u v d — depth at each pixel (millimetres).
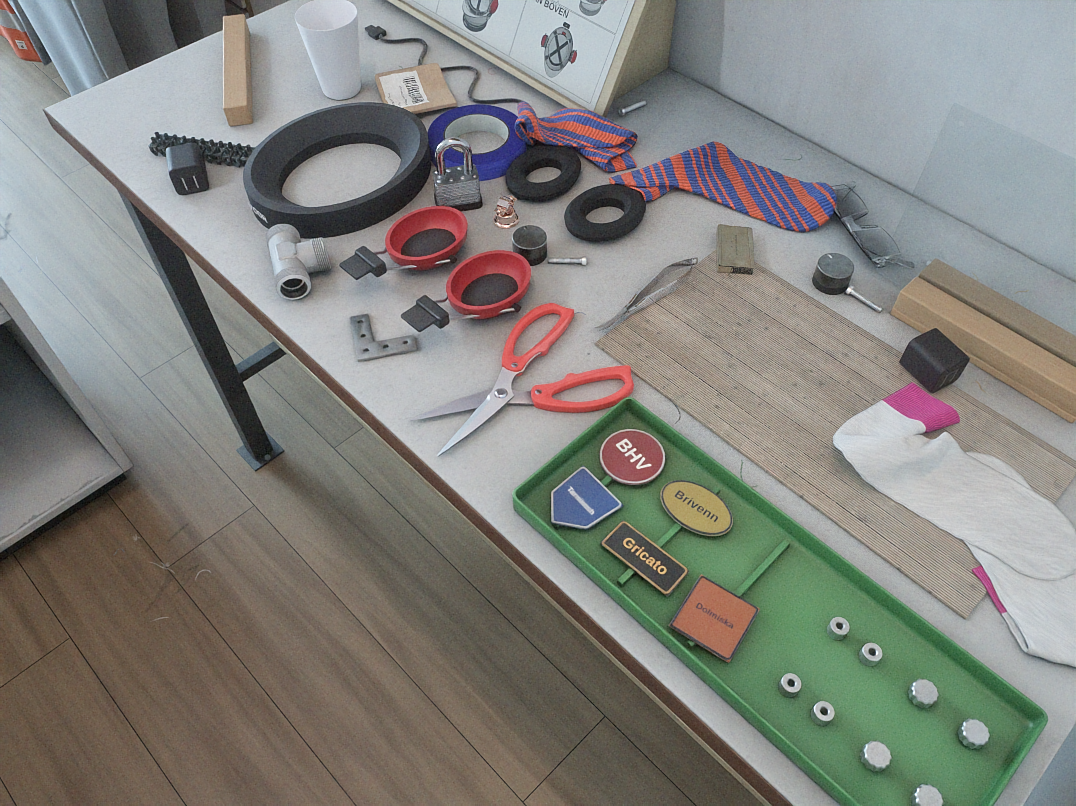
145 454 1768
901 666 685
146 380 1882
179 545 1644
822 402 841
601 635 717
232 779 1395
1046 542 746
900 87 977
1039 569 731
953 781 634
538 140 1048
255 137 1095
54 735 1436
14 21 2242
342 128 1072
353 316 906
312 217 959
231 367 1547
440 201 994
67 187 2265
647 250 972
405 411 839
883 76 985
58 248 2128
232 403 1603
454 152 1038
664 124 1110
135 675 1496
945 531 757
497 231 991
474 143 1087
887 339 893
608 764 1408
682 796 1379
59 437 1671
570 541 750
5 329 1837
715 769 1404
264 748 1423
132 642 1531
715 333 894
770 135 1097
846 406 838
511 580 1601
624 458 790
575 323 907
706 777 1396
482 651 1521
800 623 706
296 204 993
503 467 800
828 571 734
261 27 1247
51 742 1429
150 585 1596
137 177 1048
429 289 936
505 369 860
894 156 1033
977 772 637
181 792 1383
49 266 2091
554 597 749
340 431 1802
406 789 1386
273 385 1874
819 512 772
